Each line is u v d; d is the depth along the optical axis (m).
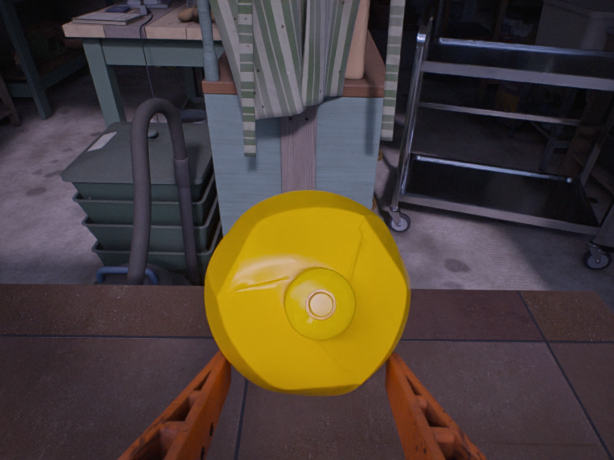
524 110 2.741
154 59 1.475
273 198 0.143
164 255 1.344
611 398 0.502
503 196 1.855
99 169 1.182
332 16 0.873
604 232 1.662
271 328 0.119
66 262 1.743
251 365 0.122
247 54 0.805
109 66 1.507
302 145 1.057
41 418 0.468
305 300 0.107
